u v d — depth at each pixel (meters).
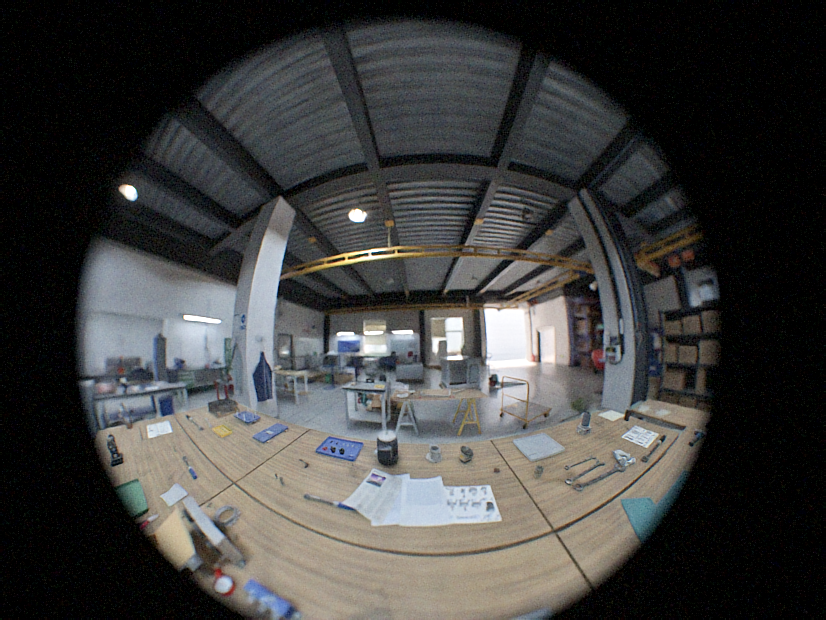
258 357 2.026
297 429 1.054
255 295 1.956
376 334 10.441
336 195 2.702
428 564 0.192
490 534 0.259
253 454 0.617
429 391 2.660
